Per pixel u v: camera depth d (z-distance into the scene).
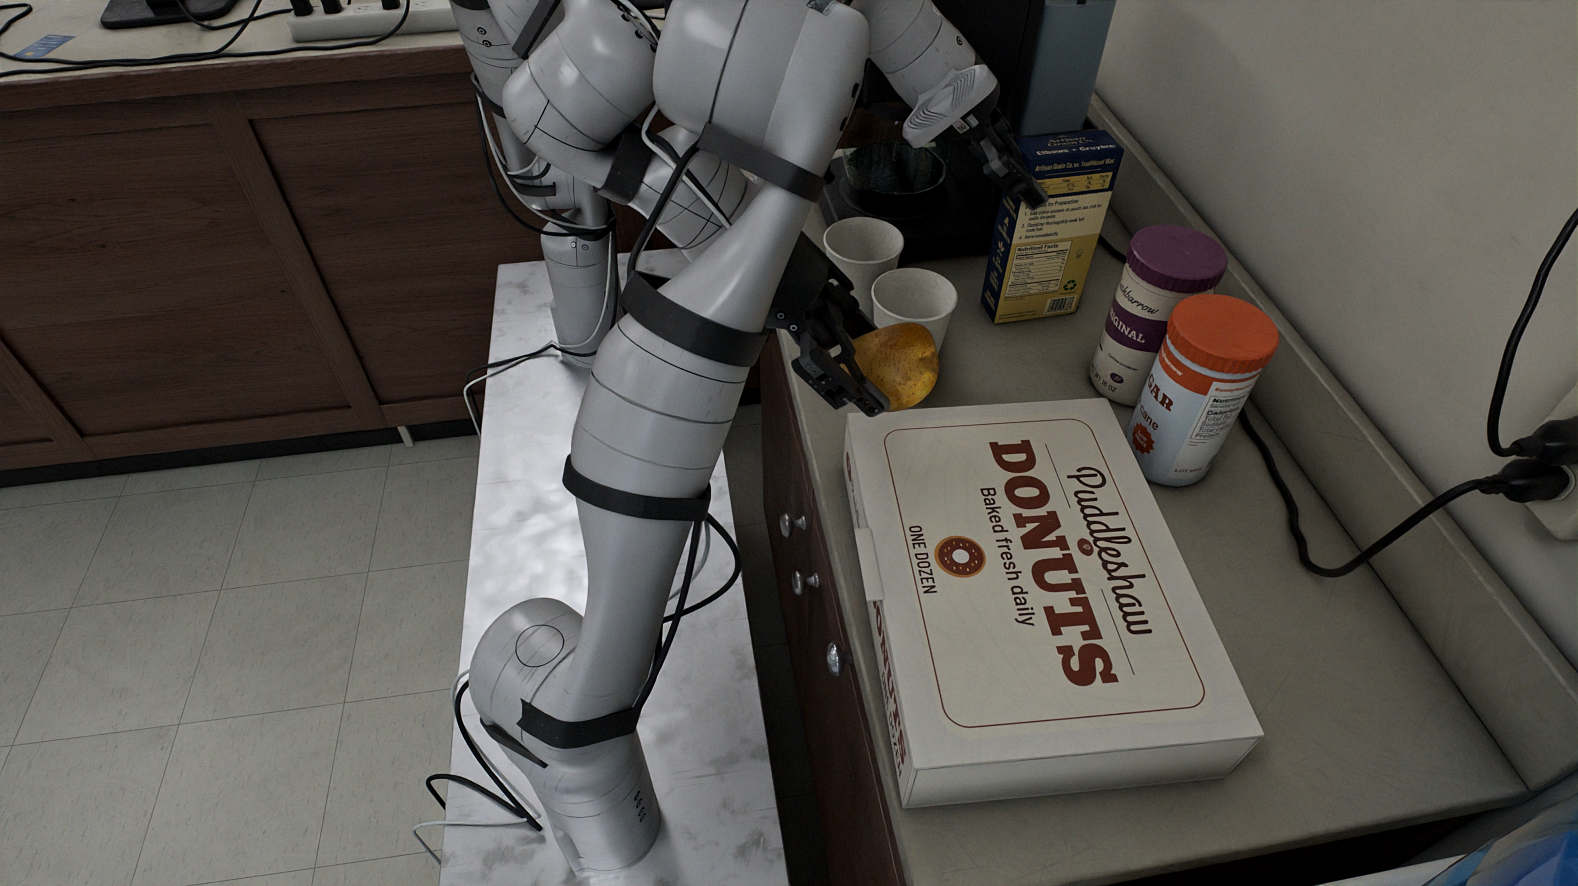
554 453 1.144
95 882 1.446
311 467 2.070
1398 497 0.755
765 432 1.615
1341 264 0.819
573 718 0.560
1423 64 0.702
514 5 0.563
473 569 1.022
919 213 1.101
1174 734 0.611
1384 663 0.731
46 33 1.446
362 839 1.500
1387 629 0.753
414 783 1.566
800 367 0.656
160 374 1.824
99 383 1.815
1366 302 0.794
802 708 1.519
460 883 0.791
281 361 1.850
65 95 1.346
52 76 1.336
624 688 0.581
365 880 1.455
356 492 2.019
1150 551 0.717
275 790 1.555
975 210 1.112
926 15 0.754
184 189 1.546
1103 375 0.930
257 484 2.034
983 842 0.635
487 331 1.879
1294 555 0.806
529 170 1.024
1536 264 0.629
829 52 0.449
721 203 0.596
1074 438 0.802
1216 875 0.720
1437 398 0.729
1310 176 0.845
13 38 1.435
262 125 1.487
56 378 1.789
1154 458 0.842
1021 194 0.883
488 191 1.645
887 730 0.692
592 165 0.565
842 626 0.954
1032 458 0.785
